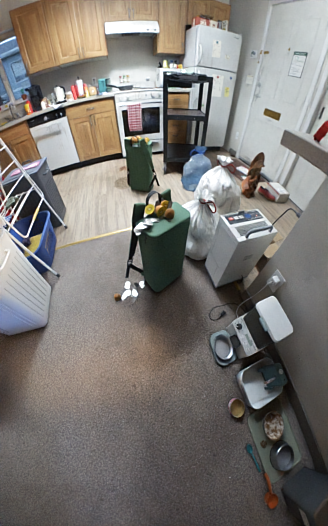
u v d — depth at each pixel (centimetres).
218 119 218.2
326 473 38.2
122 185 190.4
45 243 112.4
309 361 56.0
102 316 98.6
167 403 72.2
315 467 45.0
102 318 97.8
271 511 38.7
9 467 47.0
